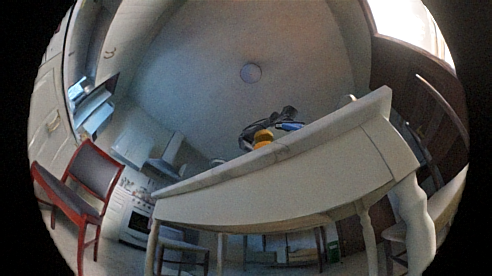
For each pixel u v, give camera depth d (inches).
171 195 21.26
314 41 64.53
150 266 12.67
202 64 78.85
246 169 12.54
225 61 78.28
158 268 14.92
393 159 4.84
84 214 6.80
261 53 74.28
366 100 6.90
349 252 40.40
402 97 28.41
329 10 45.58
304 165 9.60
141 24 26.09
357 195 5.68
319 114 108.82
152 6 21.74
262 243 76.32
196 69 81.21
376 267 6.74
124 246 31.53
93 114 44.99
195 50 70.92
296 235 69.49
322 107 103.13
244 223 9.48
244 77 84.86
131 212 47.91
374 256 8.77
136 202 54.07
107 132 64.31
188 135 130.00
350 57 66.33
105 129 63.03
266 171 11.67
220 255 28.52
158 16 30.38
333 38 60.06
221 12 53.43
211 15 54.34
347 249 42.60
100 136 57.58
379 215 41.69
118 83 59.87
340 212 20.62
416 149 30.19
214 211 12.34
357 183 6.09
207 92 95.41
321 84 87.61
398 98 31.08
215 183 15.23
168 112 107.76
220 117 113.48
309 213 7.08
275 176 10.72
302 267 46.24
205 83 89.78
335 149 8.55
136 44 34.81
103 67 24.05
